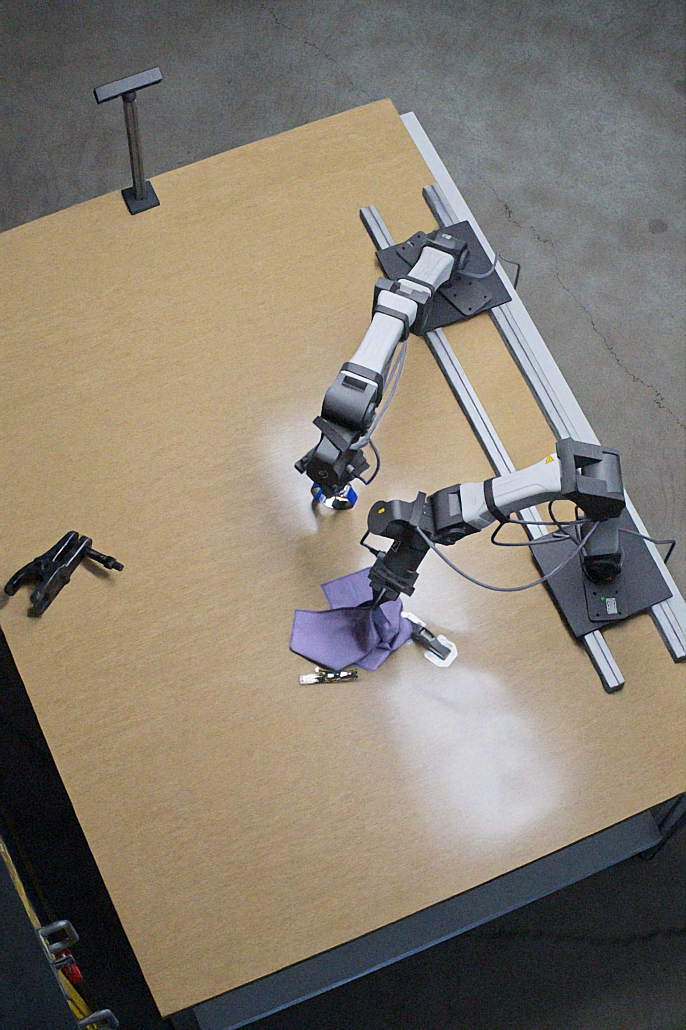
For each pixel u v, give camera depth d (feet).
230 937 9.666
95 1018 8.351
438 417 10.931
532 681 10.296
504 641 10.385
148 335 11.092
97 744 10.068
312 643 10.316
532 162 14.633
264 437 10.843
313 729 10.146
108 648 10.293
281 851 9.865
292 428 10.872
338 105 14.797
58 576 10.306
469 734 10.162
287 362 11.046
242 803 9.965
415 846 9.899
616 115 14.862
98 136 14.609
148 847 9.847
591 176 14.600
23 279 11.227
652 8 15.360
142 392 10.936
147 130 14.644
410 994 11.979
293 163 11.626
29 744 12.581
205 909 9.722
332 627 10.331
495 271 11.210
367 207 11.507
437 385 11.016
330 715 10.181
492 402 10.983
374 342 9.689
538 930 12.177
